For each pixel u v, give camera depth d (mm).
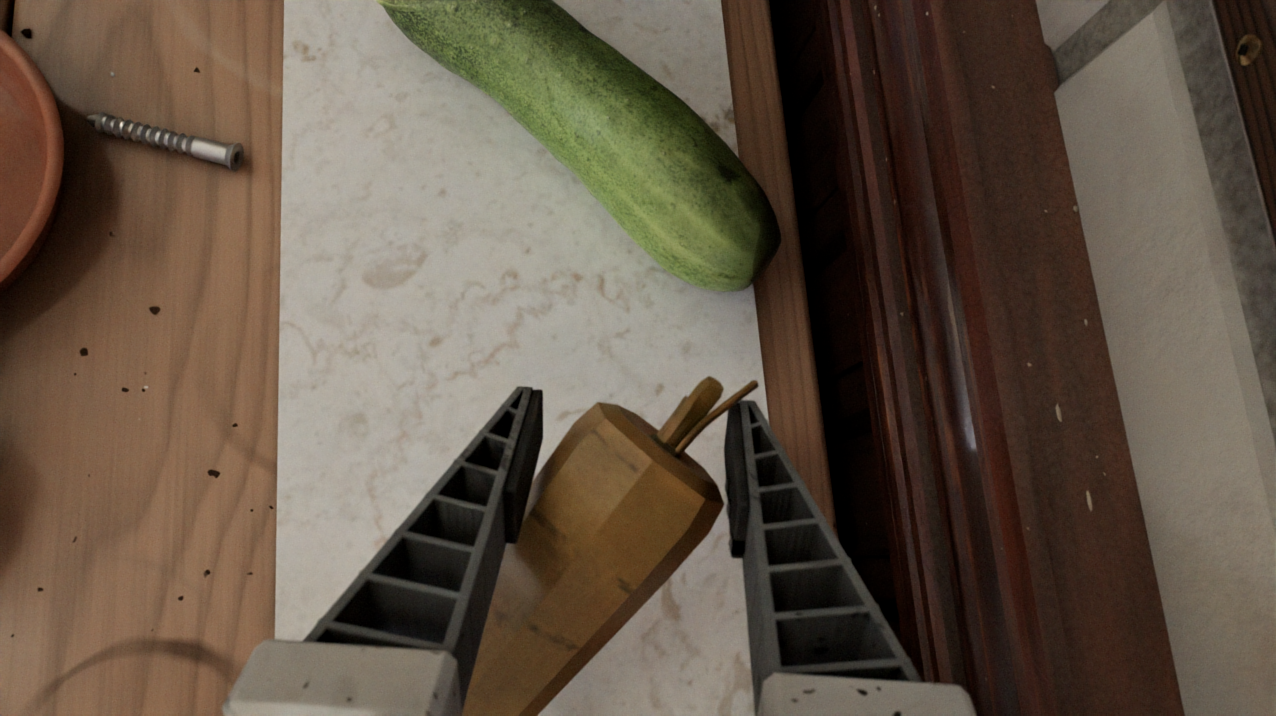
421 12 287
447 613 120
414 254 298
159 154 293
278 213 295
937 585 271
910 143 259
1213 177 190
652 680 278
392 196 302
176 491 270
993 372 220
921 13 246
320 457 277
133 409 273
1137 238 210
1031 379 218
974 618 231
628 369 301
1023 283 224
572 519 150
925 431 282
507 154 313
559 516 151
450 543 128
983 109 235
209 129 298
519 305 300
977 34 241
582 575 149
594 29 331
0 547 258
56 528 262
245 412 278
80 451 268
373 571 122
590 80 279
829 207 365
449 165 308
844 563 128
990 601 228
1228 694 189
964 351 228
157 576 263
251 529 271
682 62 334
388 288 294
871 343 316
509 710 155
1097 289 224
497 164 311
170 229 288
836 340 361
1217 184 189
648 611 283
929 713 102
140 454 270
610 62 283
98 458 268
